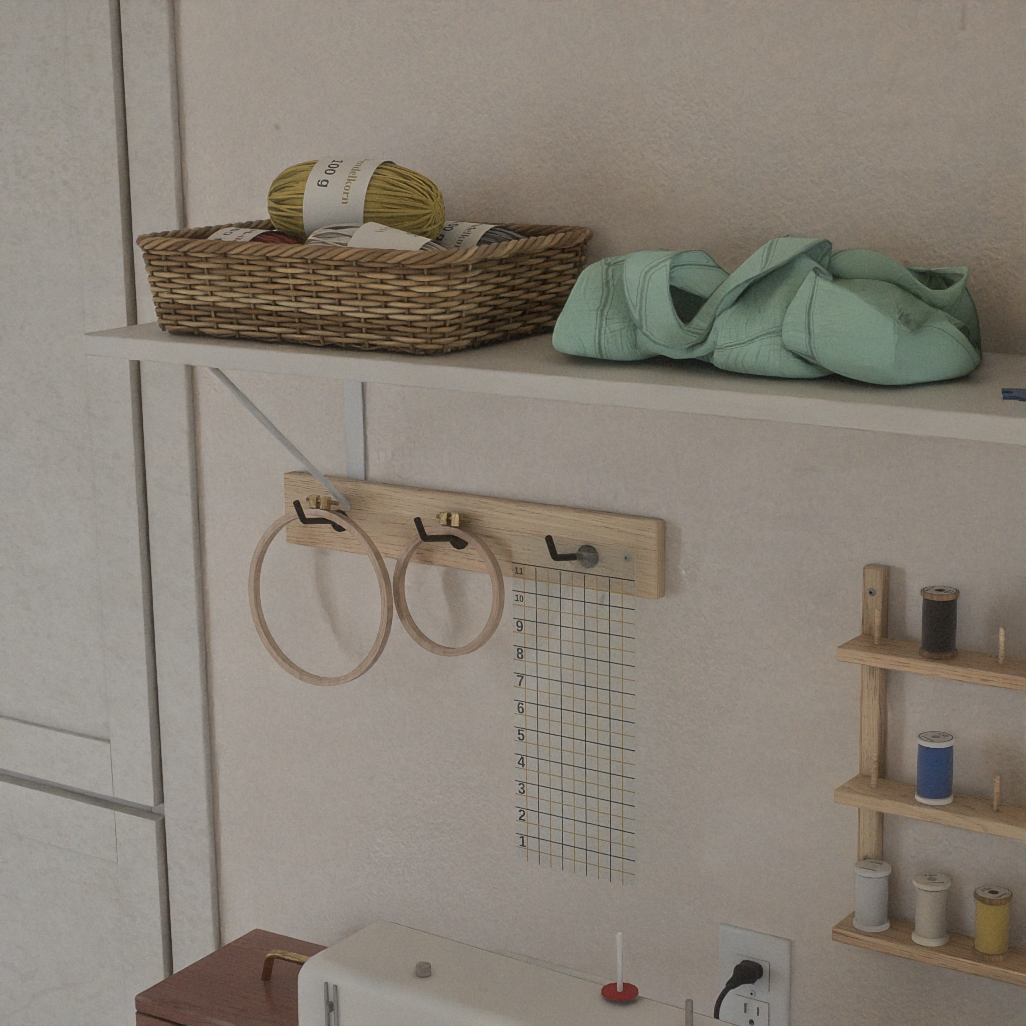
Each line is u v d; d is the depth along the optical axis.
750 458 1.771
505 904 2.013
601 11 1.771
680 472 1.812
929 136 1.629
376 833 2.089
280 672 2.121
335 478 2.018
